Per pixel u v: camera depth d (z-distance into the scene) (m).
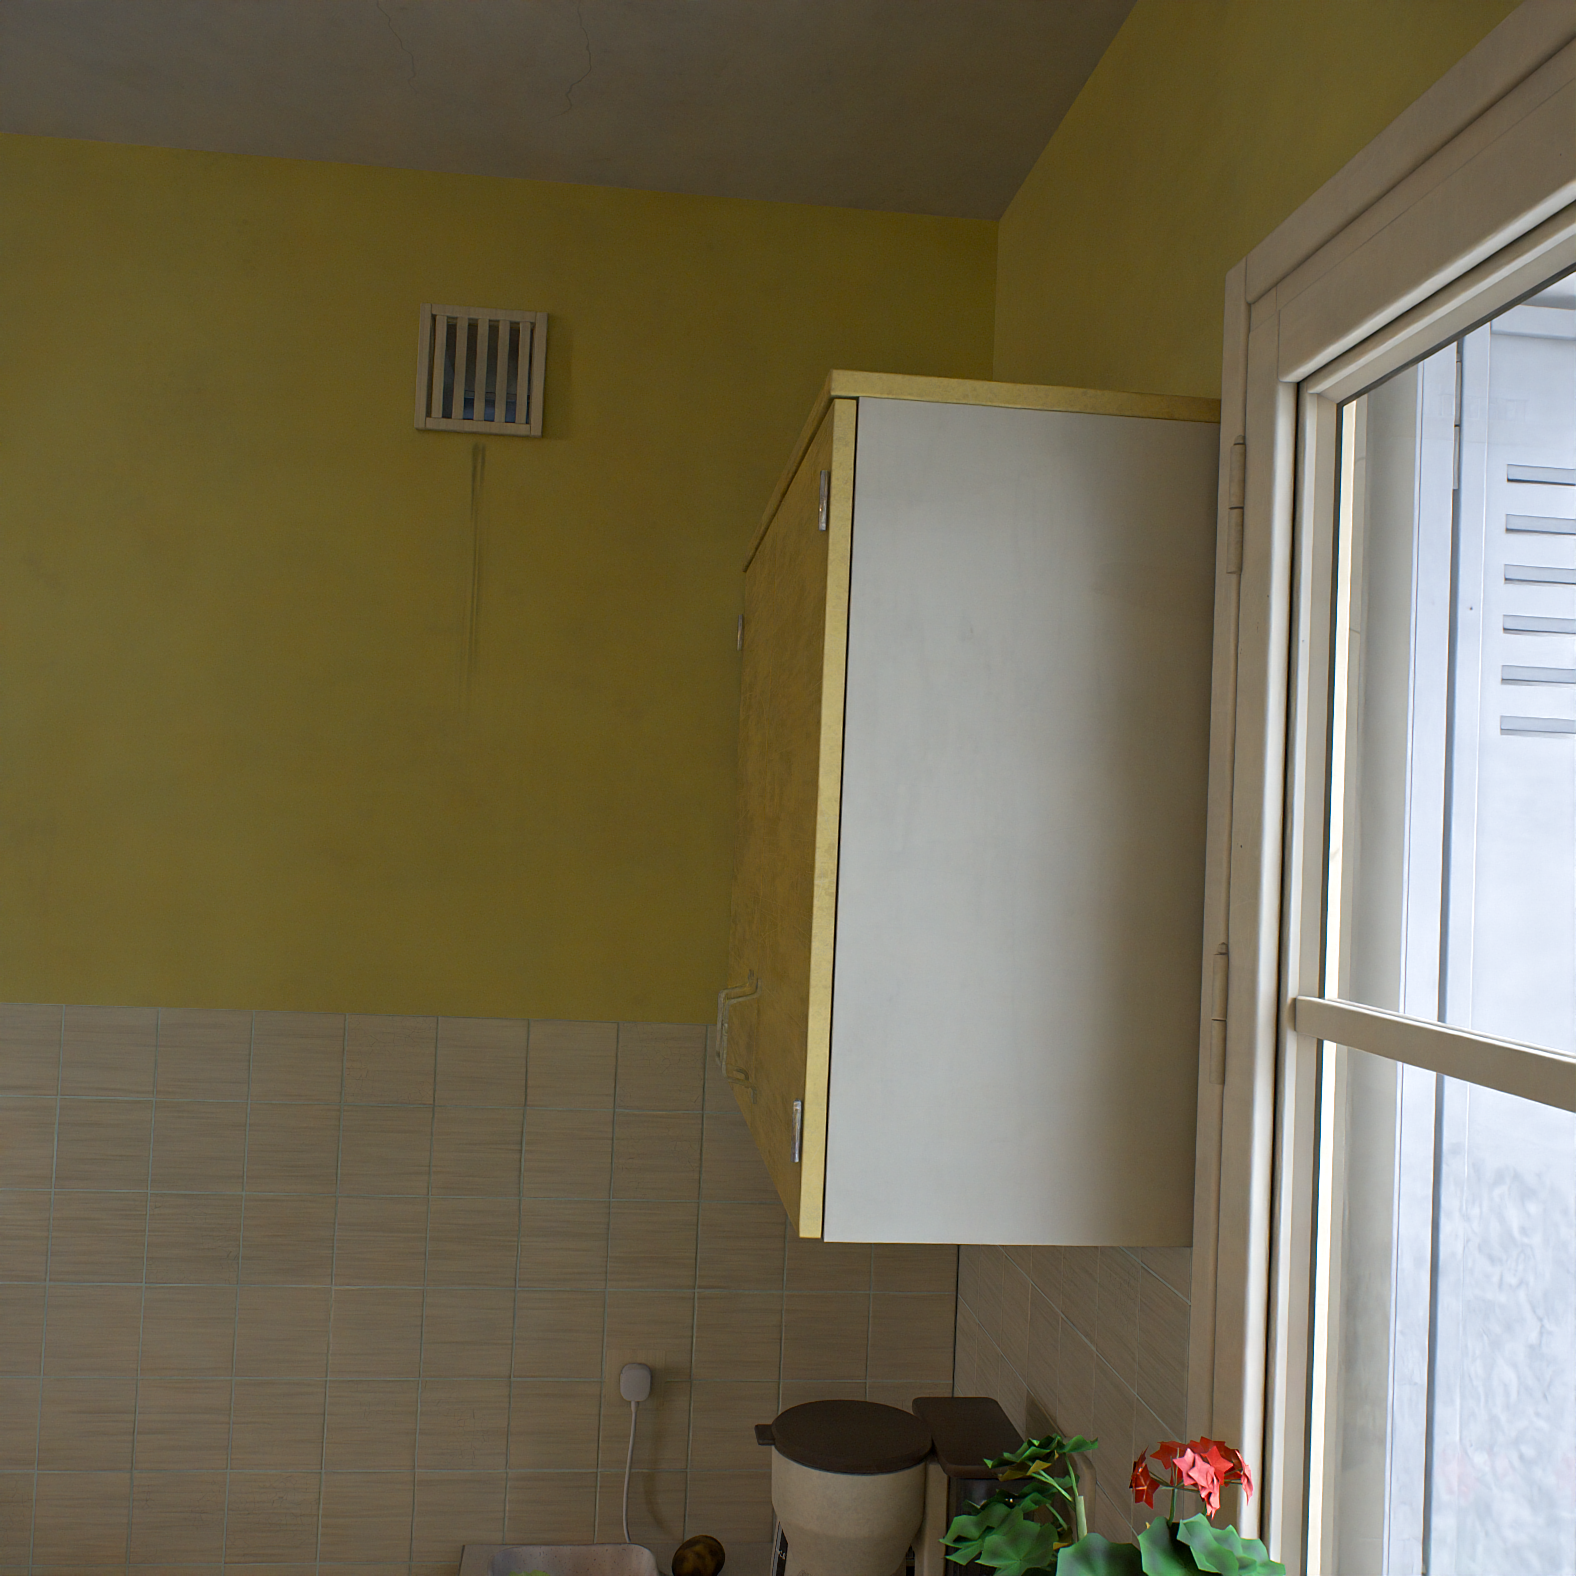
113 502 1.872
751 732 1.739
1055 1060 1.159
